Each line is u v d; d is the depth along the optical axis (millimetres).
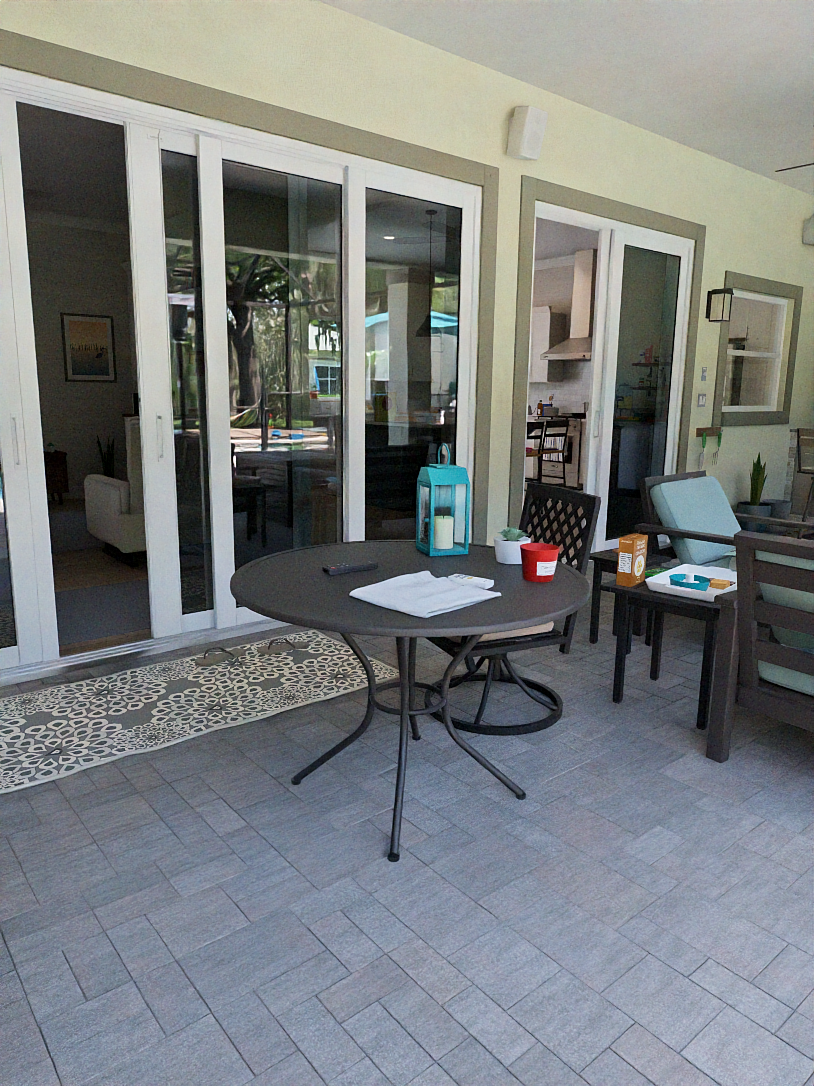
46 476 7876
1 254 3055
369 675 2315
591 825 2205
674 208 5699
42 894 1876
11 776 2428
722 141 5561
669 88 4607
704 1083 1384
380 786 2407
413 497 7929
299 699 3051
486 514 4888
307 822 2202
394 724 2856
